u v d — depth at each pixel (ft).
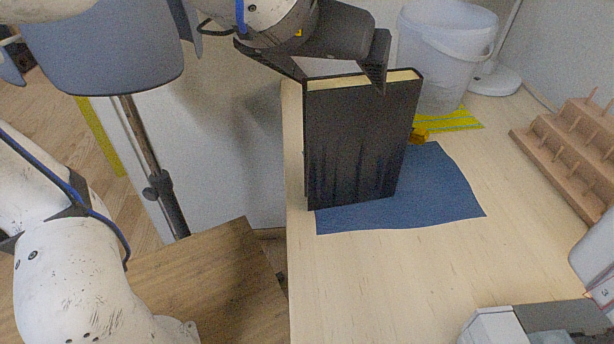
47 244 0.924
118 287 0.947
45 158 1.007
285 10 0.682
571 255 0.885
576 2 2.456
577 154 1.912
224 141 3.391
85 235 0.982
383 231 1.667
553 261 1.551
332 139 1.454
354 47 0.851
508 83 2.680
